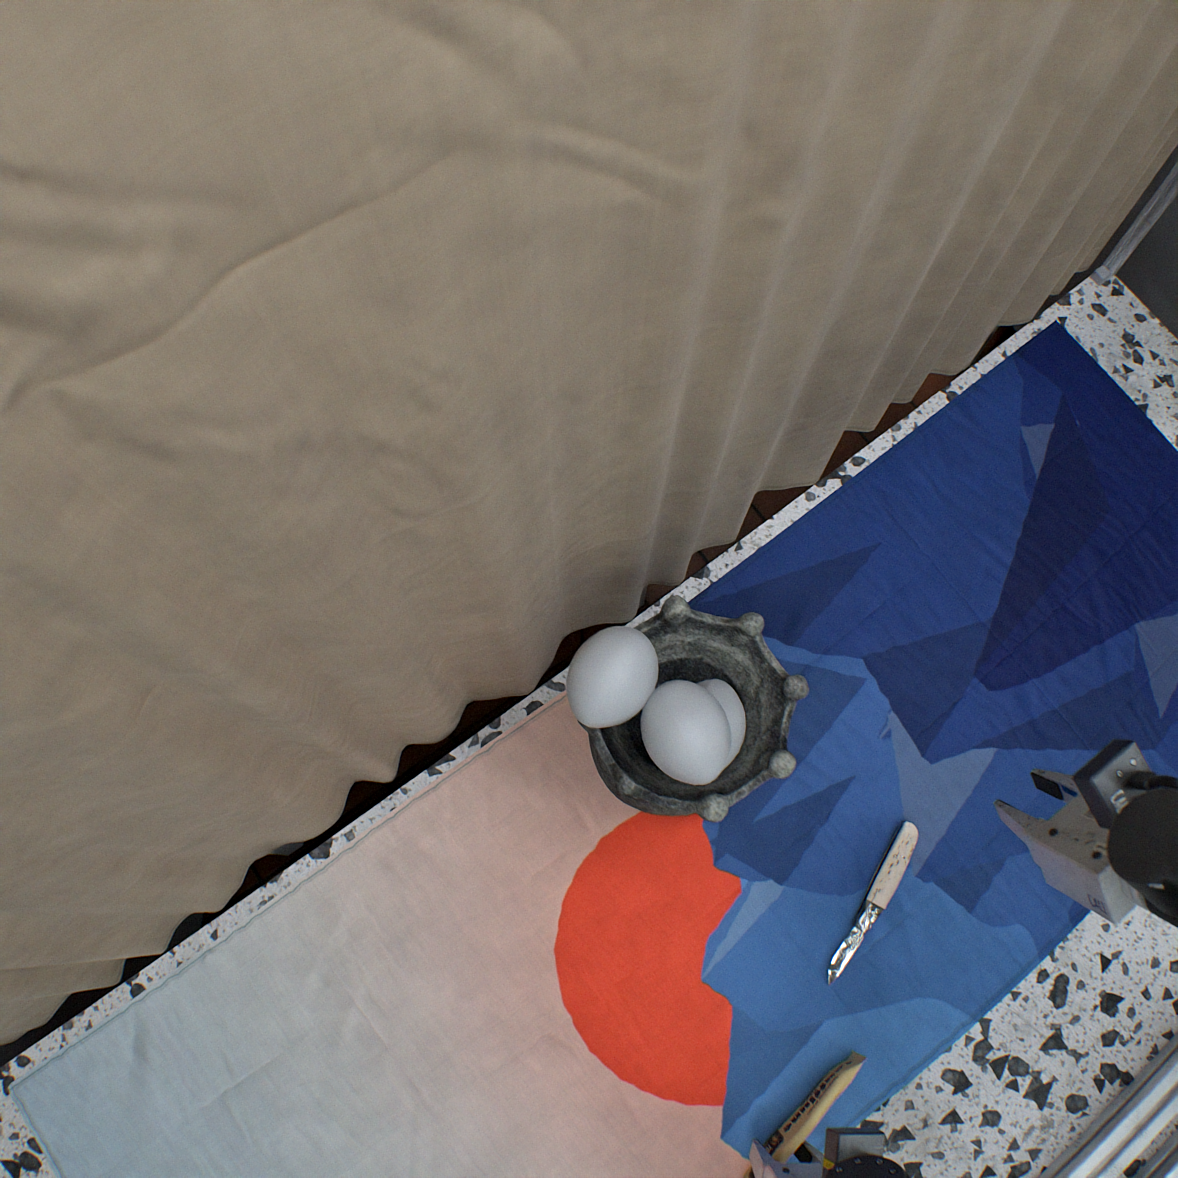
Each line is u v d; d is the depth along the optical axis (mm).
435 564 543
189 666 438
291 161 238
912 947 838
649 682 652
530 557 629
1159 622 942
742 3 283
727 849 872
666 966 837
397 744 876
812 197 466
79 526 303
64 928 631
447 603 613
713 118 330
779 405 701
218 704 524
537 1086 801
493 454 464
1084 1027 806
